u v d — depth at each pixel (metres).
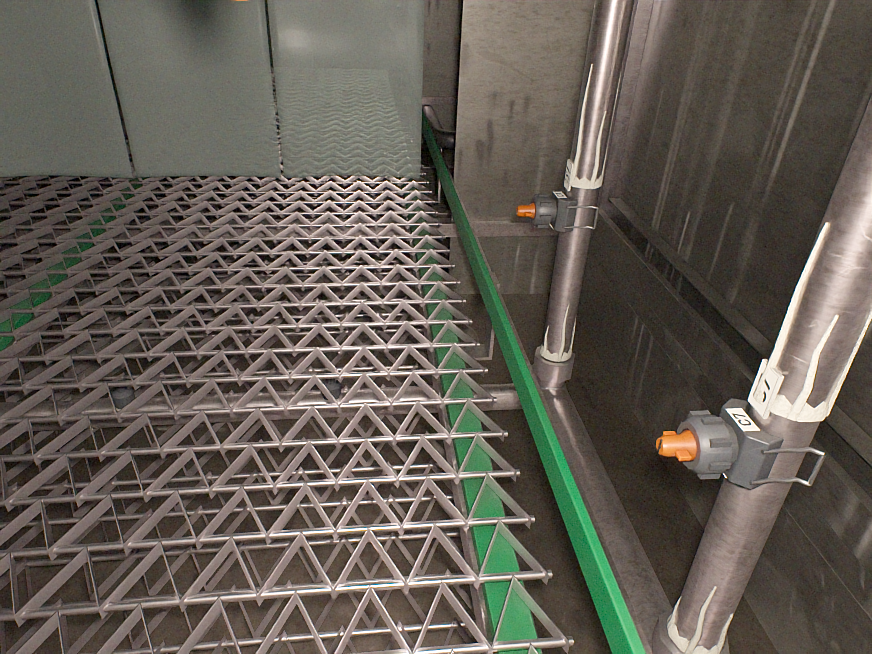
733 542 0.387
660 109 0.922
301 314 1.022
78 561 0.452
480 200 1.129
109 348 0.675
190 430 0.578
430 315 0.749
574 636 0.629
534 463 0.833
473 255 0.785
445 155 2.013
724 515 0.386
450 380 0.659
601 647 0.621
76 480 0.773
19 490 0.501
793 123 0.646
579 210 0.652
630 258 0.934
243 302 1.047
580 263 0.685
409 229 1.030
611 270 1.005
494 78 1.023
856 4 0.566
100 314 0.741
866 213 0.279
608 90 0.591
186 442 0.837
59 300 0.766
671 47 0.887
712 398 0.727
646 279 0.884
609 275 1.014
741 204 0.734
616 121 1.025
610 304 1.010
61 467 0.535
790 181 0.652
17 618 0.414
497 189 1.122
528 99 1.046
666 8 0.900
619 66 0.585
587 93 0.598
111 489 0.701
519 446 0.860
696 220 0.830
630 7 0.561
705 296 0.772
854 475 0.579
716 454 0.343
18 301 0.766
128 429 0.567
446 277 0.850
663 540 0.736
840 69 0.585
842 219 0.287
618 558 0.563
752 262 0.716
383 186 1.153
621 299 0.967
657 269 0.941
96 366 0.970
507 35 0.992
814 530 0.571
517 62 1.014
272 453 0.826
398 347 0.697
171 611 0.632
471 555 0.488
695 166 0.830
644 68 0.970
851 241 0.287
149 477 0.781
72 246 0.901
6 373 0.645
